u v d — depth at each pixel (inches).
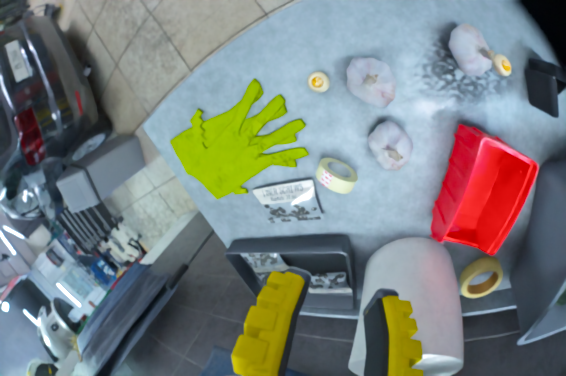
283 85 8.72
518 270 5.46
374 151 7.83
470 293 9.27
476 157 4.09
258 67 8.47
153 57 39.78
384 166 8.04
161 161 68.21
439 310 6.82
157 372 24.30
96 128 54.11
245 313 26.53
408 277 9.13
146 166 73.93
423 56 4.36
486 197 6.07
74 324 91.95
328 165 10.05
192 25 30.72
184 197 76.64
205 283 36.79
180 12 28.35
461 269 9.72
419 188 8.71
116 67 45.03
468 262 9.06
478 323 8.96
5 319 112.19
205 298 33.31
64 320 69.61
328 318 19.85
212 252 44.71
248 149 12.07
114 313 31.31
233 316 27.13
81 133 48.12
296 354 18.43
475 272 8.22
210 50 34.81
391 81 5.23
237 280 32.97
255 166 12.80
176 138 13.98
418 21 3.24
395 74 5.77
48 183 52.83
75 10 26.68
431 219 9.31
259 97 9.58
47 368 74.86
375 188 10.23
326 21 5.43
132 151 64.14
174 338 28.84
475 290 9.18
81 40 38.08
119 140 62.51
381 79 5.31
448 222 6.56
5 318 113.55
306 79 8.01
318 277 17.07
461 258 9.30
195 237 56.62
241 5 24.67
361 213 11.78
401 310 2.86
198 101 11.28
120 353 25.47
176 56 38.12
